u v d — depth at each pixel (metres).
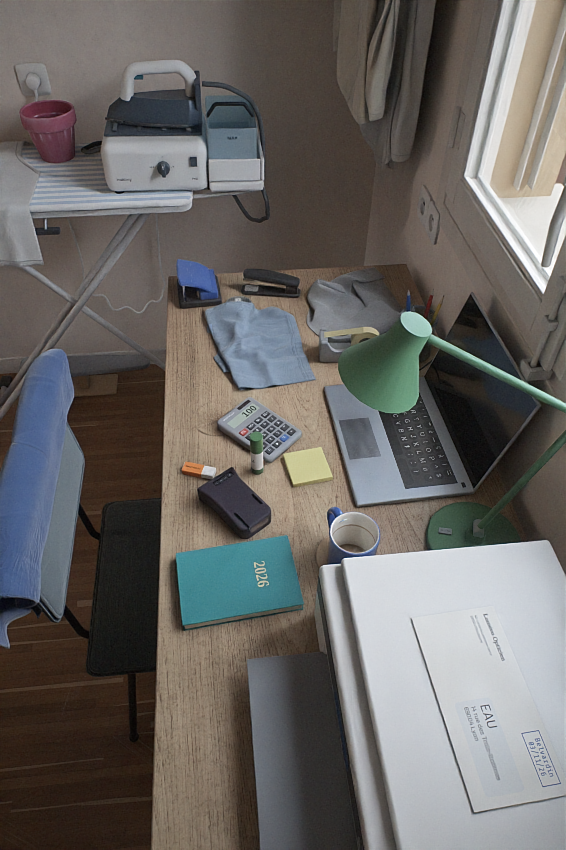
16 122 1.822
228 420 1.253
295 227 2.159
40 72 1.728
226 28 1.707
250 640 0.961
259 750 0.815
